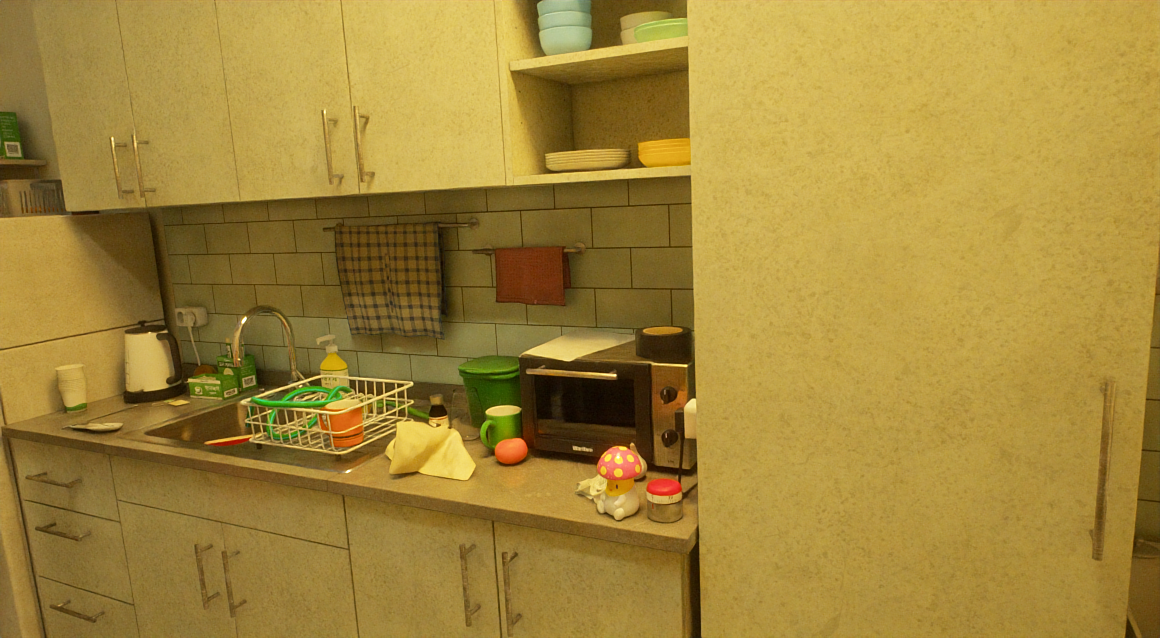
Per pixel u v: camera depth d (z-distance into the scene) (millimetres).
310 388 1912
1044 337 1002
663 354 1509
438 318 2043
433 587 1539
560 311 1942
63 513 2116
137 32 2001
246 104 1875
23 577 2238
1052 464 1025
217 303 2519
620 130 1769
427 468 1596
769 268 1147
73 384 2229
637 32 1448
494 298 2025
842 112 1062
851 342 1113
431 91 1628
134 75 2037
